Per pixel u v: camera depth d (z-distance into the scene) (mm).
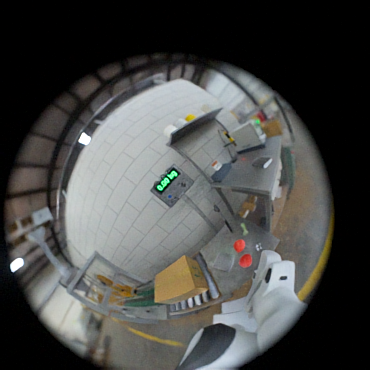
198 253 713
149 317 401
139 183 751
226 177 563
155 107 355
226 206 903
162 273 610
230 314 164
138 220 888
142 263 1146
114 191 748
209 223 671
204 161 702
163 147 630
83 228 861
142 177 732
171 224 933
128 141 555
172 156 675
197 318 443
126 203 809
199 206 880
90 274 1445
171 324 507
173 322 533
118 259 1105
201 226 973
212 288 355
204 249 675
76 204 711
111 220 860
